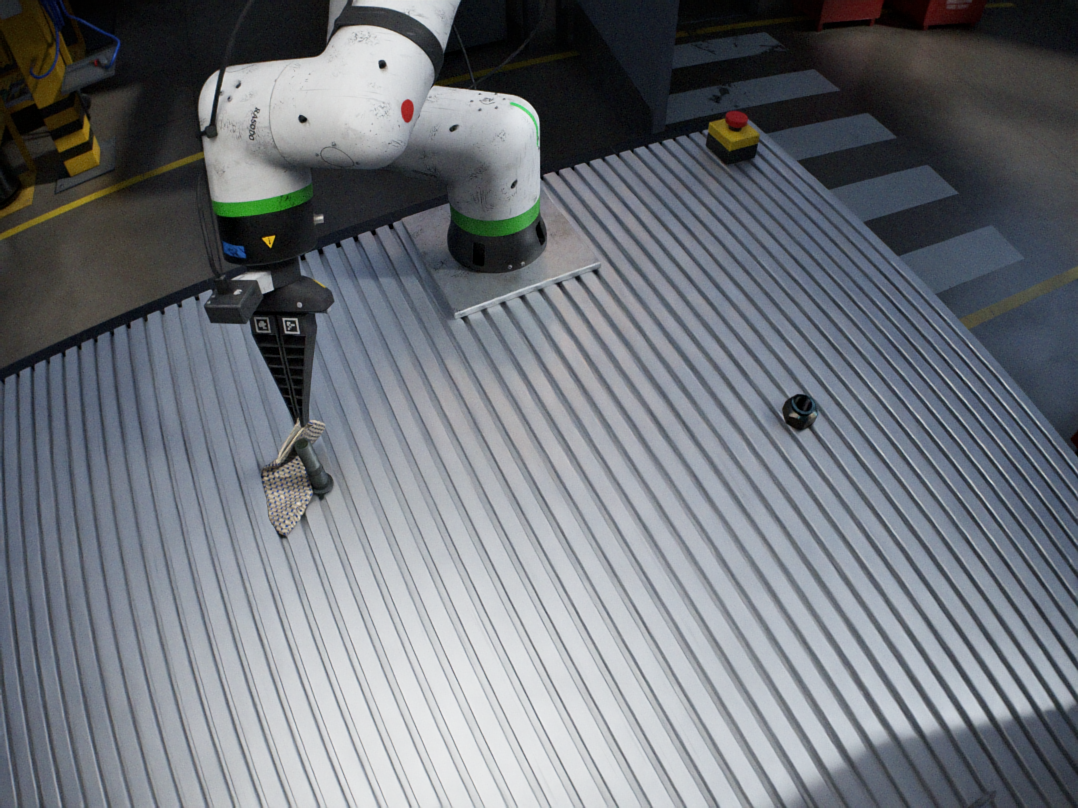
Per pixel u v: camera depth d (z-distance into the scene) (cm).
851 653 78.7
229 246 69.5
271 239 69.0
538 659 80.8
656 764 73.7
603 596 83.8
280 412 99.0
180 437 96.8
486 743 74.4
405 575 86.8
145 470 93.8
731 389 101.7
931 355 103.5
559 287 113.1
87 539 87.6
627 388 100.5
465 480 92.7
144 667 78.8
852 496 90.4
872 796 69.4
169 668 79.4
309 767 73.5
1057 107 321.1
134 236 260.5
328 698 76.9
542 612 84.0
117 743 73.4
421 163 98.8
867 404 98.5
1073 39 377.4
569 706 76.5
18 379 105.1
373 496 92.9
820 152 282.7
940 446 94.7
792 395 99.6
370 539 88.2
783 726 74.3
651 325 107.0
